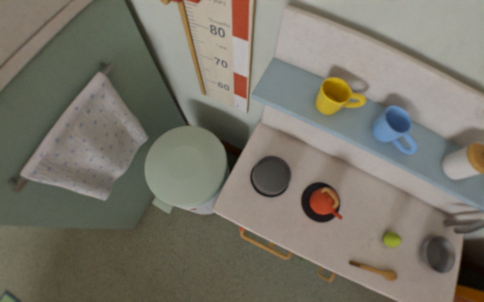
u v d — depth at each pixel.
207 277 0.994
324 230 0.570
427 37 0.266
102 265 0.997
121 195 0.833
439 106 0.309
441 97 0.294
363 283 0.524
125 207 0.899
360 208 0.590
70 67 0.419
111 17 0.451
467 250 0.833
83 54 0.434
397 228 0.571
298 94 0.377
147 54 0.625
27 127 0.385
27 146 0.401
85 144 0.503
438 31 0.251
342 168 0.628
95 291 0.954
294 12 0.303
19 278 0.956
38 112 0.395
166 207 0.675
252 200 0.596
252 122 0.787
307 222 0.577
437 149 0.346
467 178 0.329
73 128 0.456
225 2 0.369
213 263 1.016
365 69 0.329
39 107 0.393
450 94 0.281
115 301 0.944
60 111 0.444
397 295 0.511
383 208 0.590
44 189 0.482
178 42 0.562
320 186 0.606
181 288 0.975
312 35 0.323
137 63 0.605
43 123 0.416
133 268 0.998
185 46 0.565
